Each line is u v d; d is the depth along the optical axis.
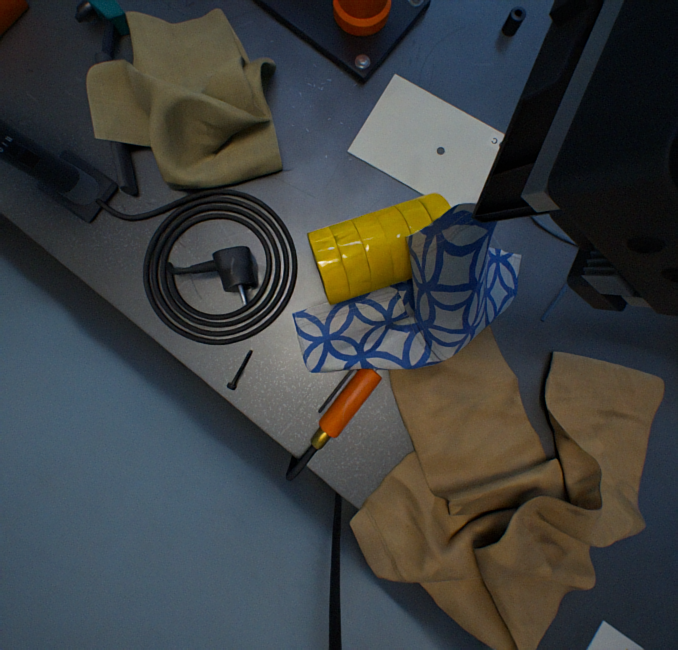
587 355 0.357
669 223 0.057
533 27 0.391
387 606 0.309
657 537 0.341
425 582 0.333
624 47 0.059
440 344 0.293
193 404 0.390
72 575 0.154
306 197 0.370
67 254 0.362
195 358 0.353
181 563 0.199
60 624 0.136
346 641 0.236
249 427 0.446
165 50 0.351
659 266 0.070
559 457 0.336
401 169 0.372
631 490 0.340
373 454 0.346
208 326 0.351
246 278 0.327
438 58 0.387
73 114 0.377
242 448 0.380
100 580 0.161
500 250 0.334
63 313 0.362
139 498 0.219
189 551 0.210
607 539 0.294
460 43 0.389
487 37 0.390
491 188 0.144
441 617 0.362
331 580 0.255
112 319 0.440
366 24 0.365
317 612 0.241
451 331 0.272
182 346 0.354
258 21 0.389
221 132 0.339
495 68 0.386
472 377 0.348
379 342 0.317
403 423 0.348
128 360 0.373
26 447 0.194
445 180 0.371
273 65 0.365
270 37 0.387
